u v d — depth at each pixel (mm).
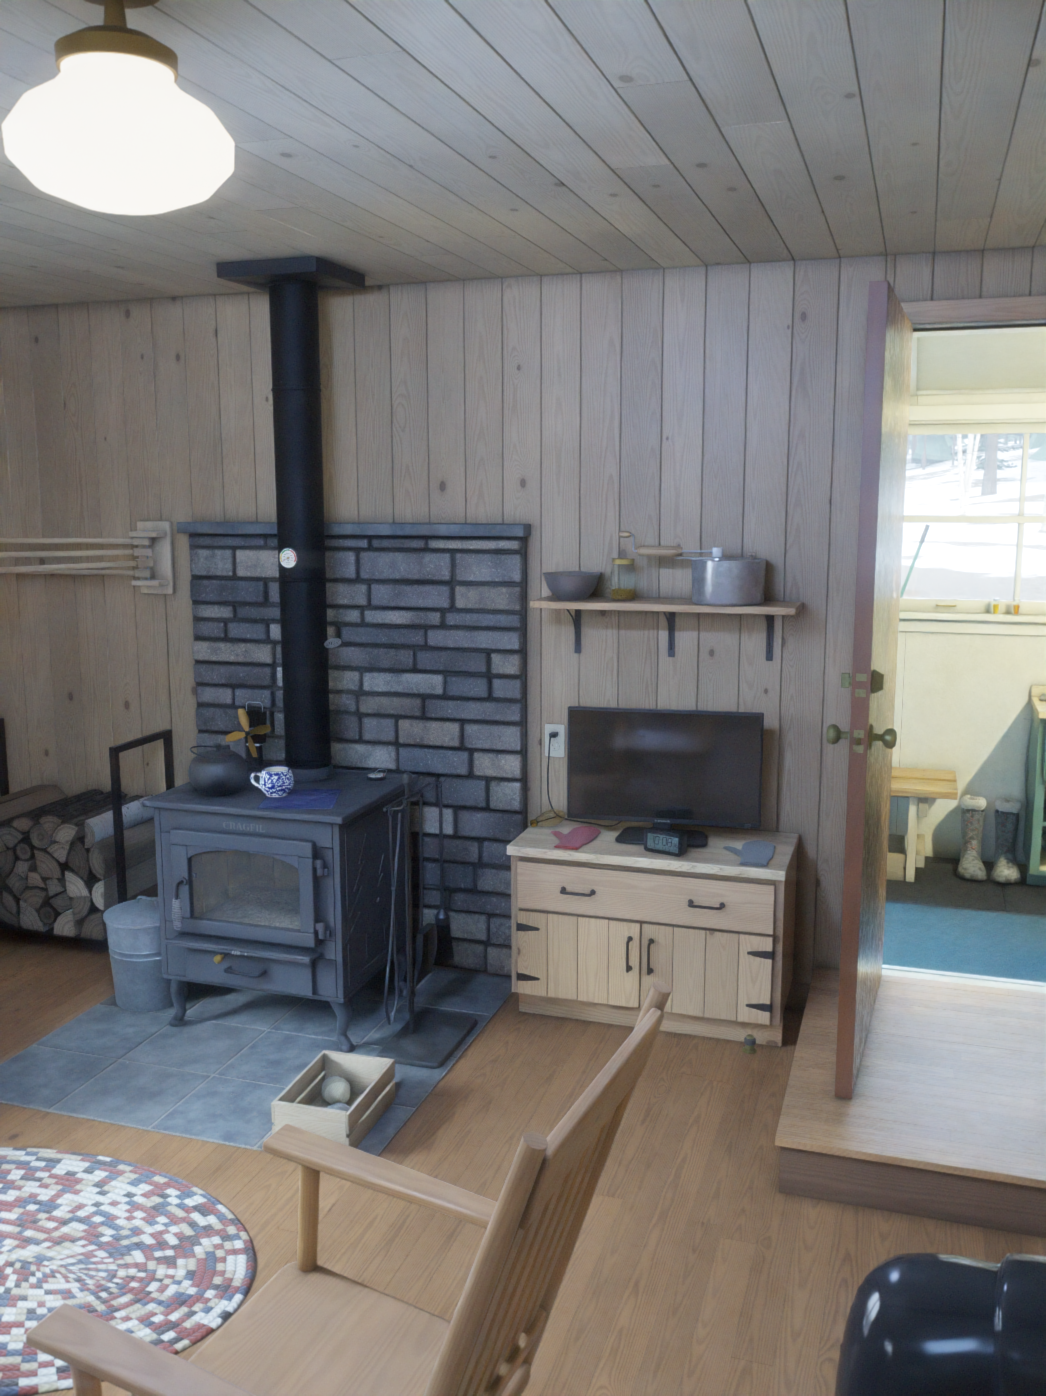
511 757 4217
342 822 3582
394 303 4145
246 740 4193
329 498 4333
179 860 3772
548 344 4003
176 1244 2803
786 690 3938
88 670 4767
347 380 4241
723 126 2342
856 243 3464
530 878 3871
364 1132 3258
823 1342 2484
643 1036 1565
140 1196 2993
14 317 4620
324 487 4332
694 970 3749
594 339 3953
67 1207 2948
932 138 2426
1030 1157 2892
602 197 2909
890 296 2892
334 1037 3860
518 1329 1666
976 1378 981
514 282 4006
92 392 4567
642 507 3991
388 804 3940
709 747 3844
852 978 3103
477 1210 1858
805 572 3862
